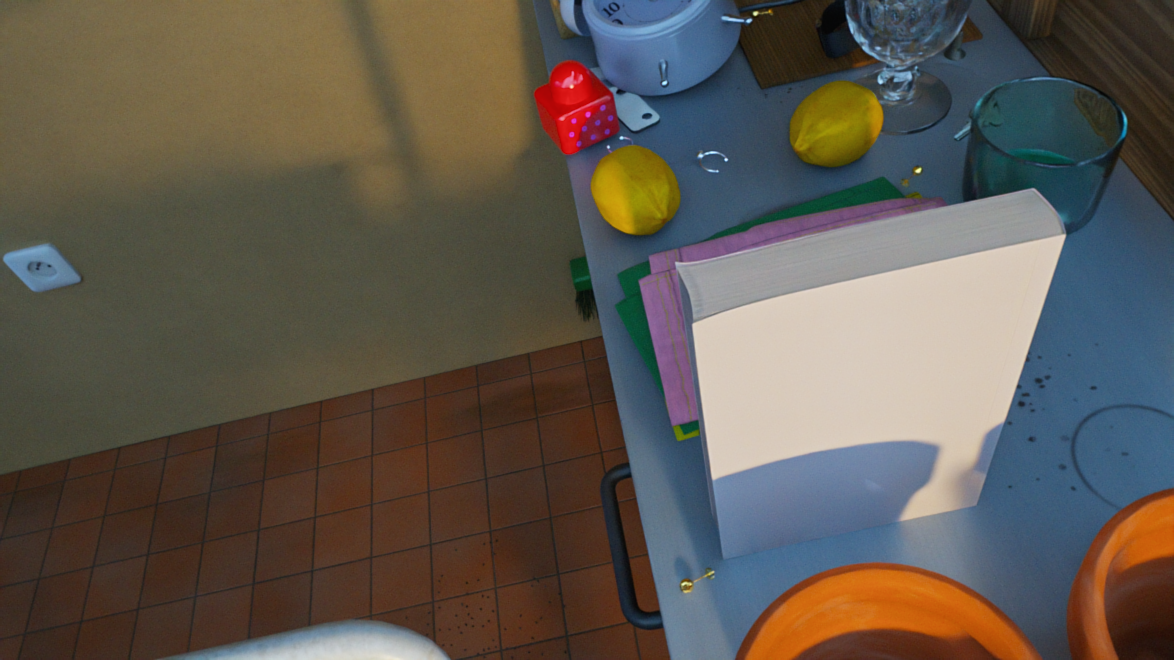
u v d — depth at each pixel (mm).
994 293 314
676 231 593
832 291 300
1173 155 547
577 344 1658
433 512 1481
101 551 1537
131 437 1665
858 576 324
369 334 1559
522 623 1335
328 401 1668
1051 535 424
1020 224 301
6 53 1077
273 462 1599
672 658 417
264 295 1449
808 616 332
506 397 1607
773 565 437
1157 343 480
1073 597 318
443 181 1335
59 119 1156
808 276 301
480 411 1598
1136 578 343
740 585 434
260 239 1361
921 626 331
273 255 1389
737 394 337
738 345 314
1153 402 459
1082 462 445
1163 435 446
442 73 1198
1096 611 301
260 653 249
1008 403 371
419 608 1377
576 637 1308
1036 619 401
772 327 310
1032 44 656
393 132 1256
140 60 1114
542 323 1609
